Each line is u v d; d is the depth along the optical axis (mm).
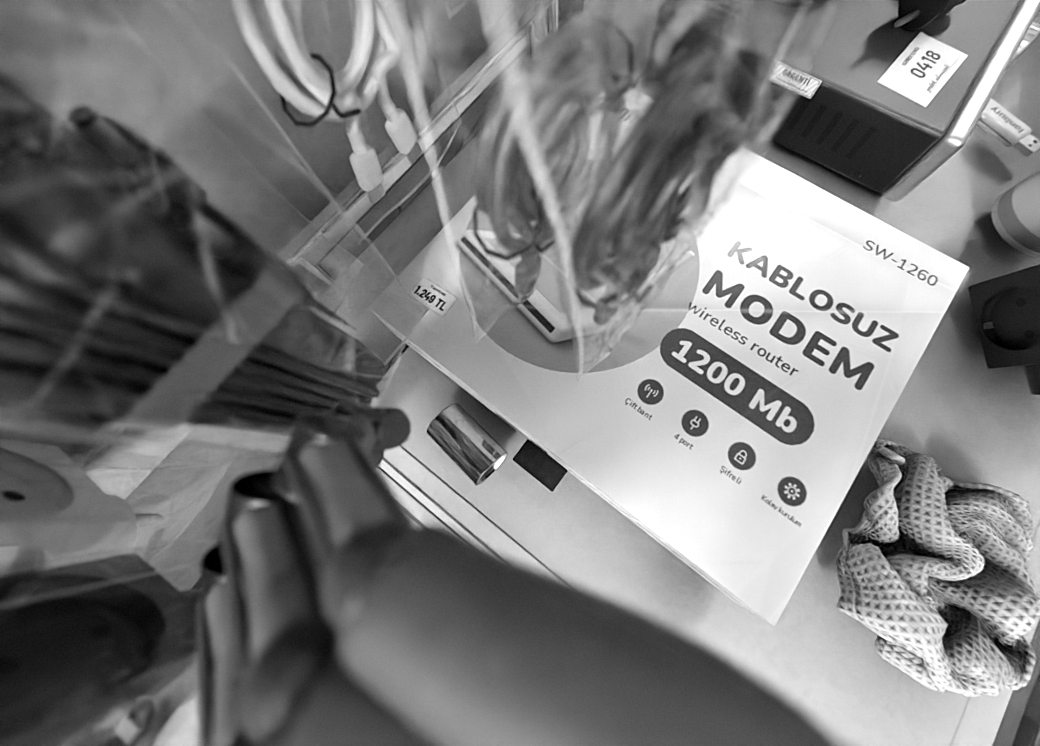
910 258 209
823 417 187
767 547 173
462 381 198
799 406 189
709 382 194
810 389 191
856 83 252
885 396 189
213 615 86
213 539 285
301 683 54
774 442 185
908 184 269
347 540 56
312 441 77
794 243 213
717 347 199
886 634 189
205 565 93
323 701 50
